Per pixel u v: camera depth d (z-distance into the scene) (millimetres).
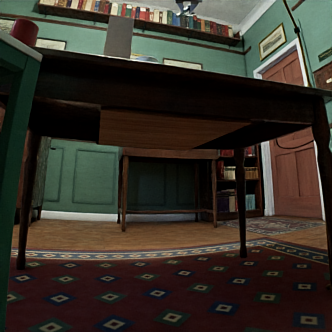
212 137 1083
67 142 2836
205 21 3971
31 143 1124
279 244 1498
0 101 679
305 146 2764
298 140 2890
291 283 851
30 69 428
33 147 1125
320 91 922
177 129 932
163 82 781
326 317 576
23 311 593
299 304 674
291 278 902
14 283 771
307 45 2833
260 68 3715
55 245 1408
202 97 807
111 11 3476
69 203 2593
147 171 3033
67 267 1027
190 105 783
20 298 667
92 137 1258
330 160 867
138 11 3620
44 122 1200
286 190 2953
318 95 922
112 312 655
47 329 524
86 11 3313
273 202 3109
